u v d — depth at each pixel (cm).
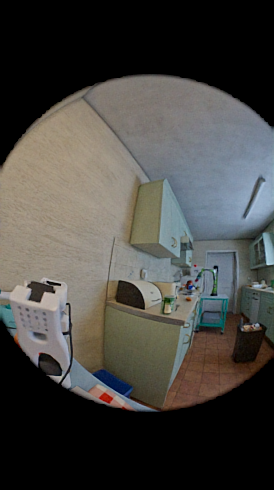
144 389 47.3
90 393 10.1
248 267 298.8
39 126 28.8
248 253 309.6
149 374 51.8
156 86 42.1
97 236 81.7
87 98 46.3
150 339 61.2
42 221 45.8
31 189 37.9
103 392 11.5
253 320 161.9
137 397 45.2
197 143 93.8
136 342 64.0
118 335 71.0
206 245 383.9
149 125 81.4
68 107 38.9
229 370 68.7
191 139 90.7
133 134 92.2
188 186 164.1
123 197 108.9
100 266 83.0
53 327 7.1
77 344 53.5
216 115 57.8
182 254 226.6
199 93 42.1
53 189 49.7
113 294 91.5
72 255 62.9
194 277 297.0
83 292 67.4
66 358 7.9
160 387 44.6
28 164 32.7
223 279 351.5
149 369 53.4
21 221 35.2
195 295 156.1
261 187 115.3
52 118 33.5
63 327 17.3
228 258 362.4
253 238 311.2
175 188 173.2
